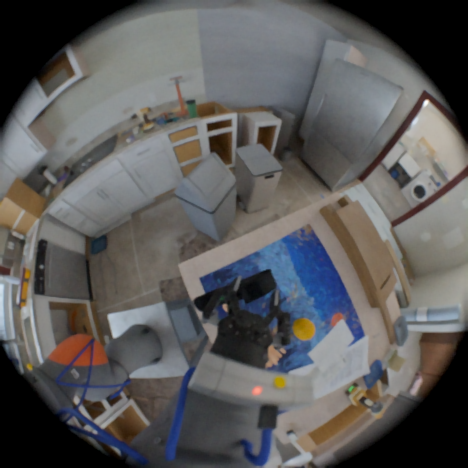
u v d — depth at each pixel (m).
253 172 1.086
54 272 0.695
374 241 0.458
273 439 0.490
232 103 1.402
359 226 0.487
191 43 0.520
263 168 1.097
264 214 1.651
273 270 0.510
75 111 0.514
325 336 0.398
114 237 1.551
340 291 0.465
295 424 0.217
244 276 0.505
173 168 1.381
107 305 1.203
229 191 1.010
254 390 0.053
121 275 1.360
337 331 0.399
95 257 1.435
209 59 0.756
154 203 1.739
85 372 0.124
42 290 0.477
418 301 0.776
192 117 0.962
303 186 1.838
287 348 0.393
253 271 0.511
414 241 1.158
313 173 1.962
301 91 1.390
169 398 0.804
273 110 1.551
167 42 0.426
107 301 1.222
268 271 0.249
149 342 0.455
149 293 1.298
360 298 0.444
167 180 1.468
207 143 1.286
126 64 0.455
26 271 0.363
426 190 1.206
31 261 0.448
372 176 2.092
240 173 1.351
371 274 0.402
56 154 0.677
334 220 0.538
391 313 0.384
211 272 0.511
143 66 0.567
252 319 0.181
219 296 0.202
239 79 1.090
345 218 0.502
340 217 0.504
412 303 0.868
